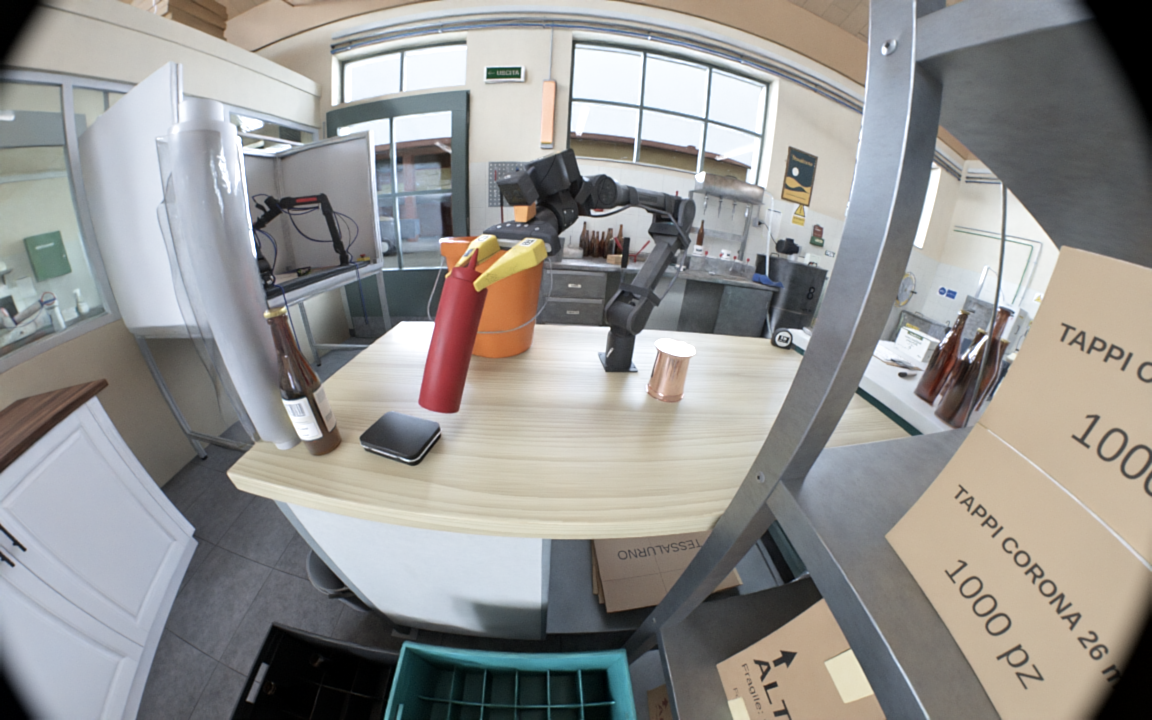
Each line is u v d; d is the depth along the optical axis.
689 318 2.655
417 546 0.391
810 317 2.189
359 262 1.665
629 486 0.377
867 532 0.161
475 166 2.217
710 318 2.267
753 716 0.235
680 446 0.451
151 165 0.437
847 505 0.188
